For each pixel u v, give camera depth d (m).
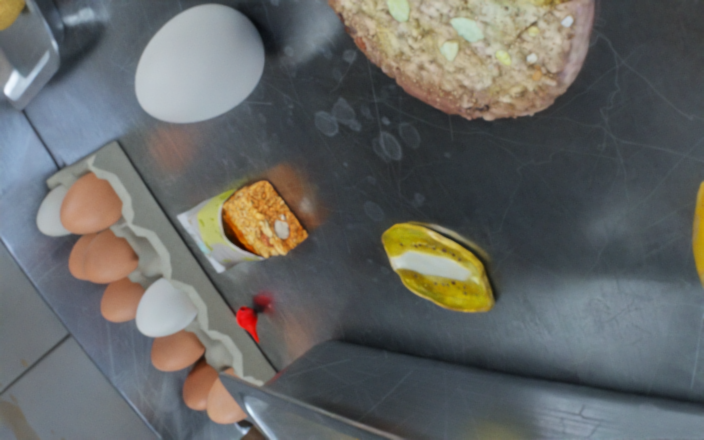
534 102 0.162
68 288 0.557
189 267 0.435
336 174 0.258
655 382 0.203
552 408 0.220
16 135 0.524
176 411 0.630
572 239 0.191
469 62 0.161
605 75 0.148
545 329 0.228
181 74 0.201
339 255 0.298
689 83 0.133
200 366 0.518
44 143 0.540
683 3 0.122
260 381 0.470
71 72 0.388
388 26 0.173
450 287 0.252
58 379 0.566
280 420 0.365
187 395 0.508
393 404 0.268
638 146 0.154
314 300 0.349
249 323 0.414
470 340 0.268
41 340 0.556
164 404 0.621
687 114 0.138
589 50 0.147
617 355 0.209
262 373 0.471
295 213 0.301
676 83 0.135
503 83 0.159
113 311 0.511
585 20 0.137
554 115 0.167
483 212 0.213
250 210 0.294
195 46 0.202
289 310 0.383
